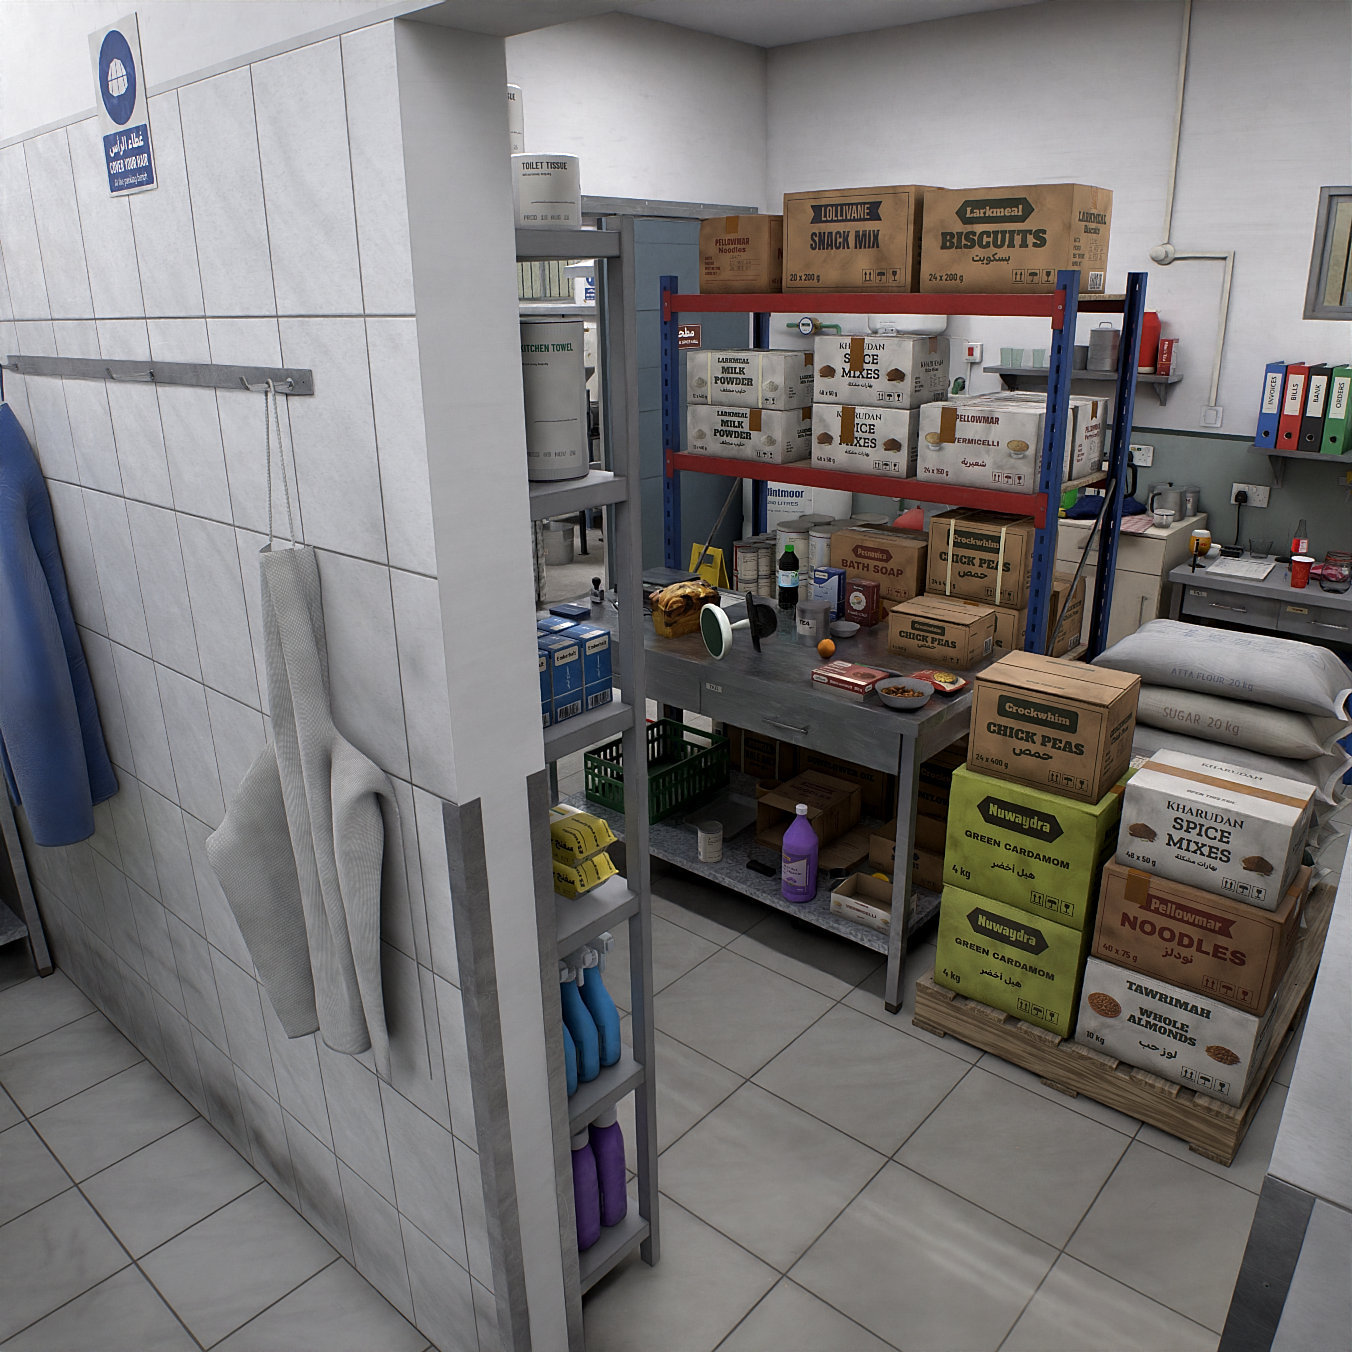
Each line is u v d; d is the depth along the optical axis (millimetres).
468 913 1429
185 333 1541
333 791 1455
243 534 1577
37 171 1754
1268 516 4437
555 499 1479
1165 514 4287
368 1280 2063
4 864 3184
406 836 1487
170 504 1721
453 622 1309
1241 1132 2323
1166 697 2941
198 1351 1912
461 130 1168
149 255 1556
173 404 1624
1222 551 4434
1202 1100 2308
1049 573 2926
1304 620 3962
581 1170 1927
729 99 5268
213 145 1364
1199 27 4112
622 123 4782
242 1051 2179
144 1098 2549
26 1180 2295
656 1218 2067
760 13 4690
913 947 3118
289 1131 2123
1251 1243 798
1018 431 2878
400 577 1329
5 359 2073
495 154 1209
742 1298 2024
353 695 1482
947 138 4914
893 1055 2679
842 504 5462
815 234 3233
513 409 1309
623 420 1550
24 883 2914
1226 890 2201
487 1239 1661
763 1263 2100
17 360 2019
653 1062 1943
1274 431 4082
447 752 1361
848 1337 1939
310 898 1590
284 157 1266
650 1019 1906
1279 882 2125
